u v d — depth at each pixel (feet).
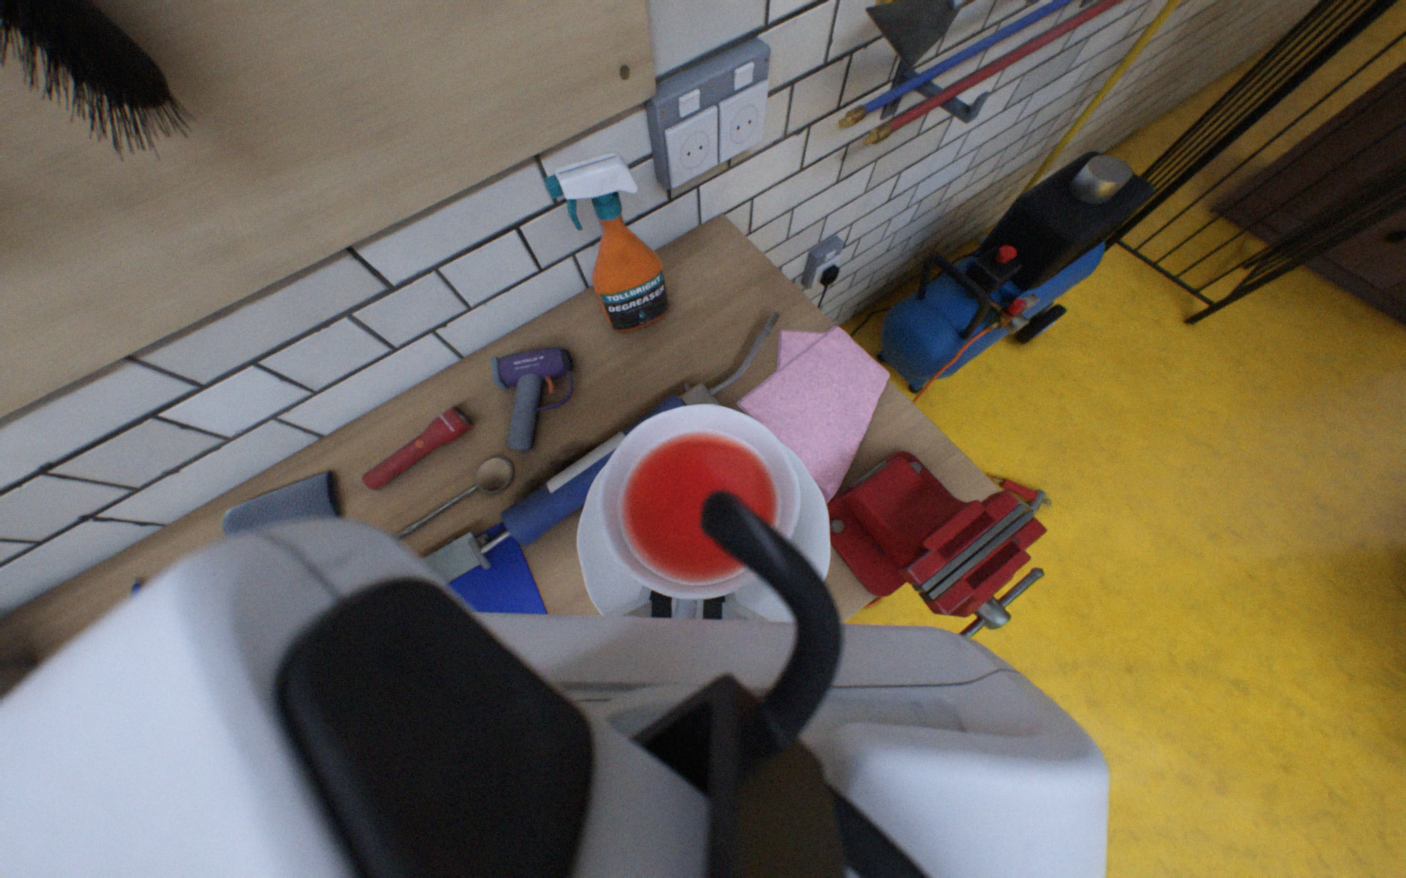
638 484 0.748
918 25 1.748
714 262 2.376
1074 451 4.790
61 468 1.577
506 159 1.575
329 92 1.175
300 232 1.386
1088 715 3.880
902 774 0.256
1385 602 4.069
